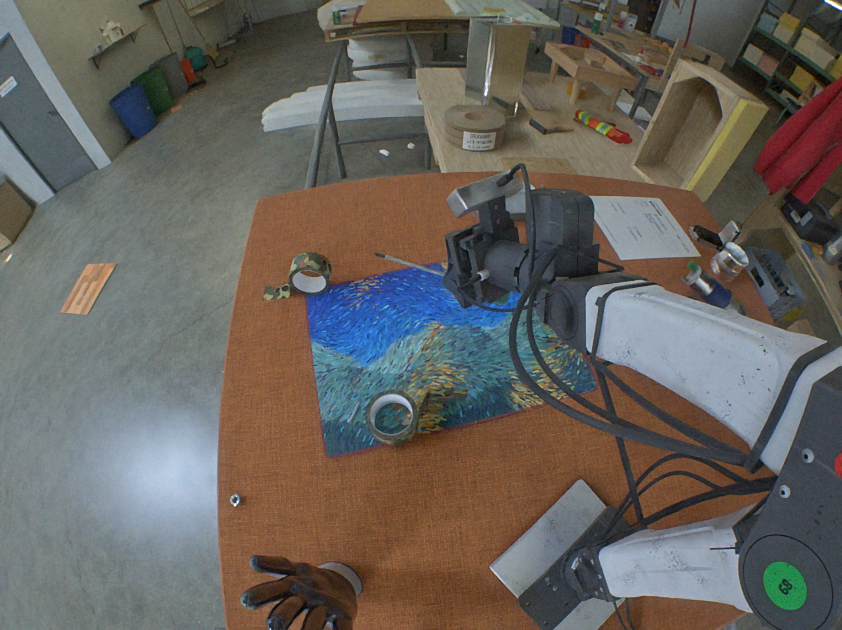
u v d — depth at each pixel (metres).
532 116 1.137
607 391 0.262
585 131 1.116
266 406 0.533
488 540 0.468
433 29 2.016
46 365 1.535
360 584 0.433
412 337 0.575
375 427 0.482
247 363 0.560
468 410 0.532
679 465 0.503
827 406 0.075
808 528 0.084
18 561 1.070
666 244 0.685
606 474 0.500
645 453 0.511
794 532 0.091
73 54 1.312
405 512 0.481
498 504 0.486
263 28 4.338
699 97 0.746
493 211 0.343
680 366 0.175
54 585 1.066
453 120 0.947
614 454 0.511
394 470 0.502
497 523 0.476
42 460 1.310
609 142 1.096
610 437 0.521
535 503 0.486
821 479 0.079
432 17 1.787
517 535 0.470
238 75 3.071
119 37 1.700
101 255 1.869
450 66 2.861
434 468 0.504
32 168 1.917
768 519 0.106
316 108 2.248
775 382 0.108
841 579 0.065
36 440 1.350
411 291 0.608
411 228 0.670
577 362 0.563
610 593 0.291
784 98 4.004
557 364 0.561
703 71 0.574
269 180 2.043
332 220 0.681
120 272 1.787
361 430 0.519
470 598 0.438
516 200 0.709
